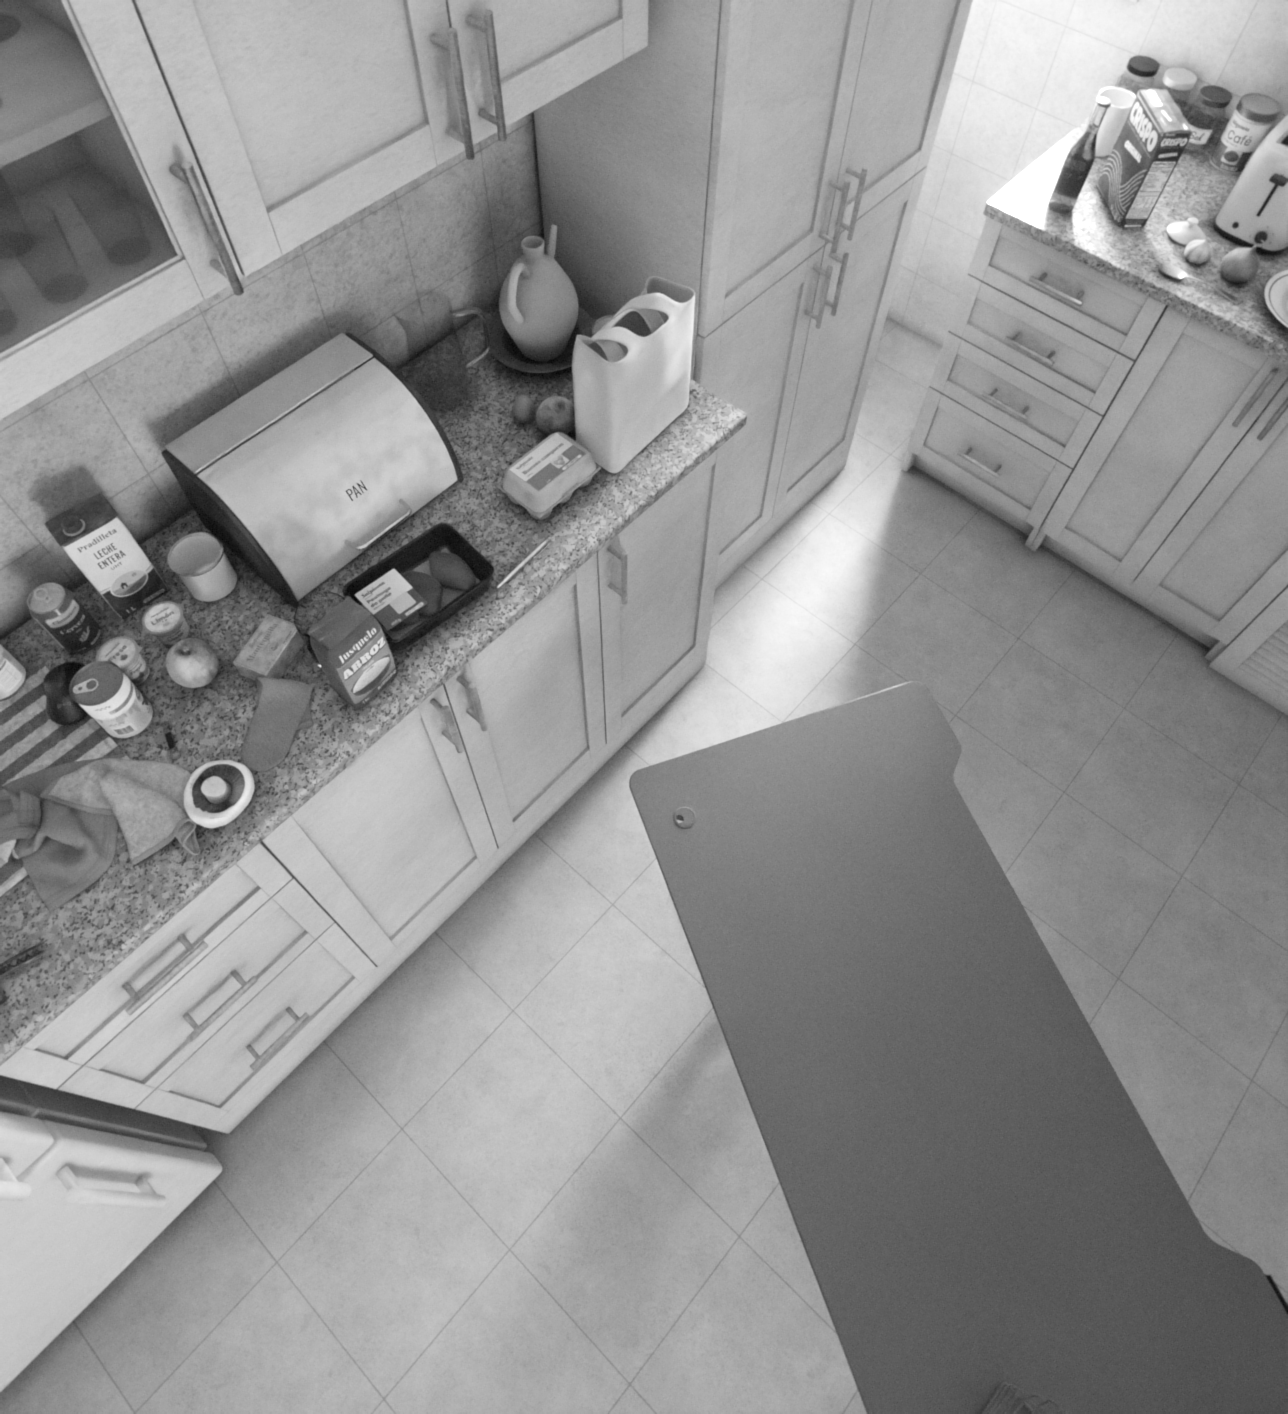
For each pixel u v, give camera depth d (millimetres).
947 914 1452
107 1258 1720
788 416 2331
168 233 1018
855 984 1398
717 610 2646
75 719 1425
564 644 1816
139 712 1406
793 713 2483
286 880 1526
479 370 1829
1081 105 2407
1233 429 2090
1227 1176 1941
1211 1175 1942
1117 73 2304
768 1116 1308
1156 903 2231
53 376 1011
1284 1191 1927
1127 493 2396
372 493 1557
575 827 2322
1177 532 2359
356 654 1358
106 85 887
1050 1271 1216
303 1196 1919
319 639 1315
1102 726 2469
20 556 1473
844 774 1569
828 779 1564
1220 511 2249
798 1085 1328
